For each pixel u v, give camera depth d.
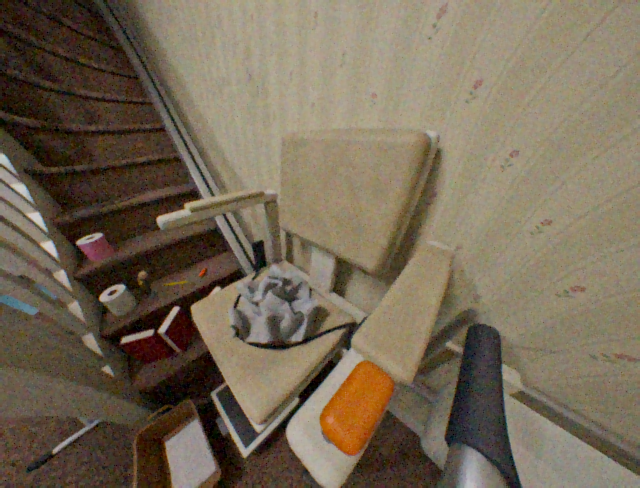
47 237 0.556
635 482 0.179
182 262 0.945
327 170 0.366
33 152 0.711
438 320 0.401
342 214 0.378
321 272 0.565
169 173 1.026
